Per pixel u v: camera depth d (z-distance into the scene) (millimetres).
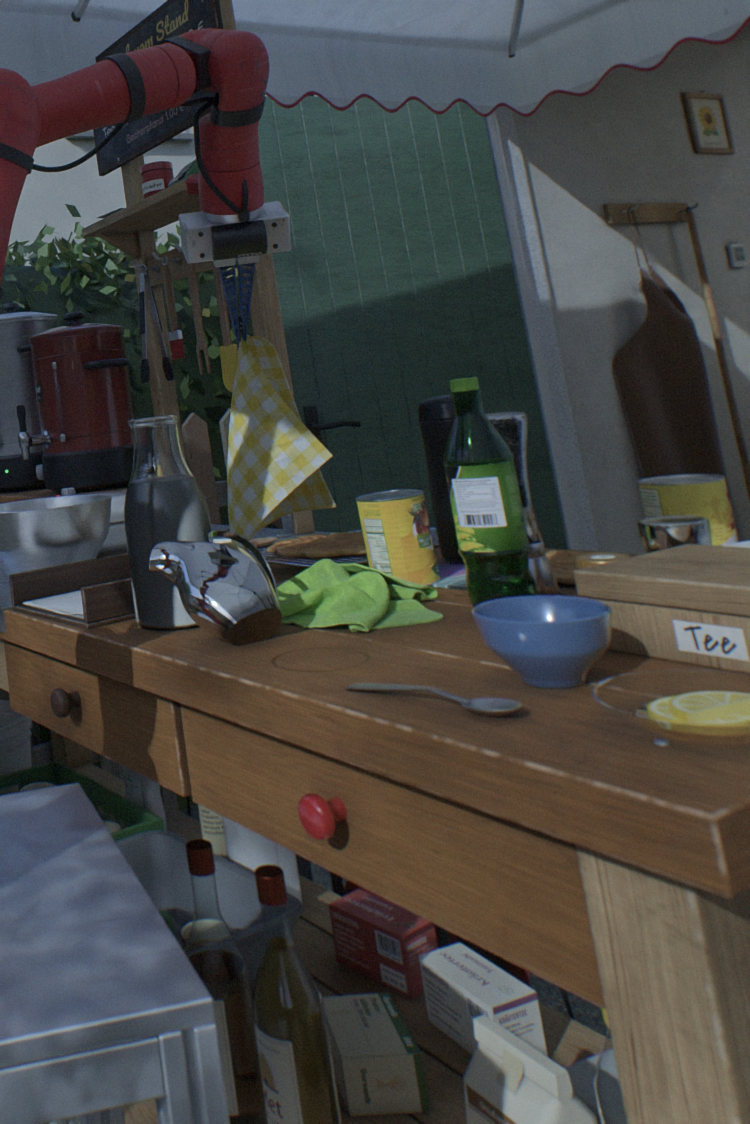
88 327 2045
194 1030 647
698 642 726
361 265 2900
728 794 512
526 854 625
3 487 2266
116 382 2053
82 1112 631
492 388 2965
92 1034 638
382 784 734
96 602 1112
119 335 2094
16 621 1244
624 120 3610
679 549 854
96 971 699
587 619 695
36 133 933
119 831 1655
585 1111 900
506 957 641
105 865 864
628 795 530
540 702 688
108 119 1025
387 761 686
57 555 1366
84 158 1136
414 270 2956
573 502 3095
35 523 1356
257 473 1177
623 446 3270
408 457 2826
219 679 860
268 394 1196
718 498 979
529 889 624
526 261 3219
